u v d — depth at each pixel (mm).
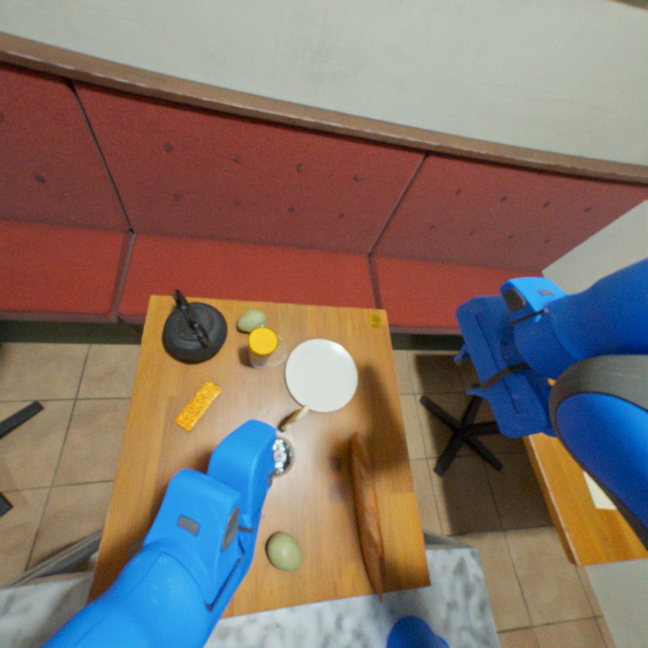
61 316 1052
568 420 234
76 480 1218
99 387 1368
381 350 903
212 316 733
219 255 1259
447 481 1536
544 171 1107
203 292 1175
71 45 771
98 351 1429
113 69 773
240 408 749
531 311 347
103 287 1097
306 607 718
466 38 795
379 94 897
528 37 807
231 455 309
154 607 212
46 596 640
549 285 378
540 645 1345
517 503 1569
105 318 1085
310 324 887
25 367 1340
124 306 1086
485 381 433
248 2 710
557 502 829
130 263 1160
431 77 866
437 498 1491
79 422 1298
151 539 261
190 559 243
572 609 1429
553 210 1277
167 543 252
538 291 363
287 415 767
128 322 1125
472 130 1016
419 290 1417
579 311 300
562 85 917
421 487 1496
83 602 647
